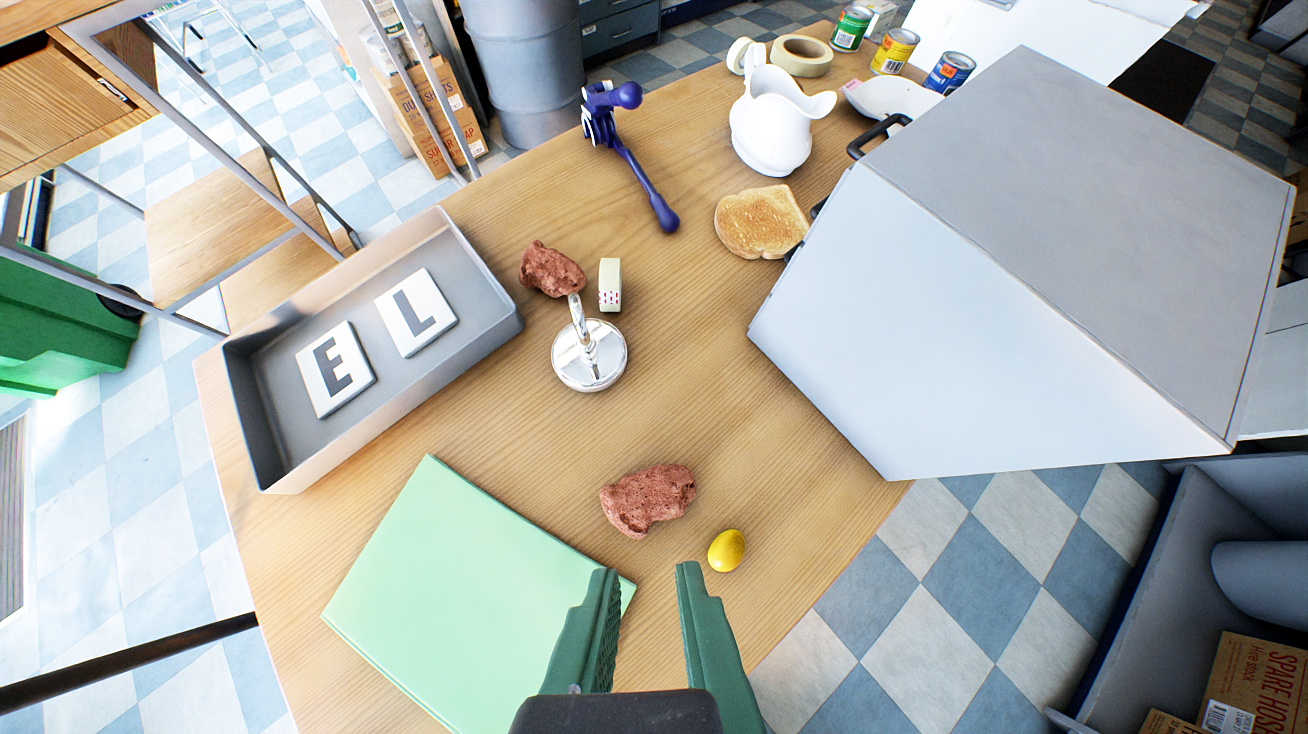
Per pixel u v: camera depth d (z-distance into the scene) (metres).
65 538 0.969
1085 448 0.147
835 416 0.315
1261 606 0.711
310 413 0.339
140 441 1.104
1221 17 2.492
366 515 0.304
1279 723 0.581
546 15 1.123
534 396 0.347
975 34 0.985
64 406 1.164
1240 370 0.117
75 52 0.461
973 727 0.759
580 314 0.270
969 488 0.998
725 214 0.419
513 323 0.352
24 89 0.449
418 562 0.280
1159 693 0.700
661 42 2.048
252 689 0.820
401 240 0.402
